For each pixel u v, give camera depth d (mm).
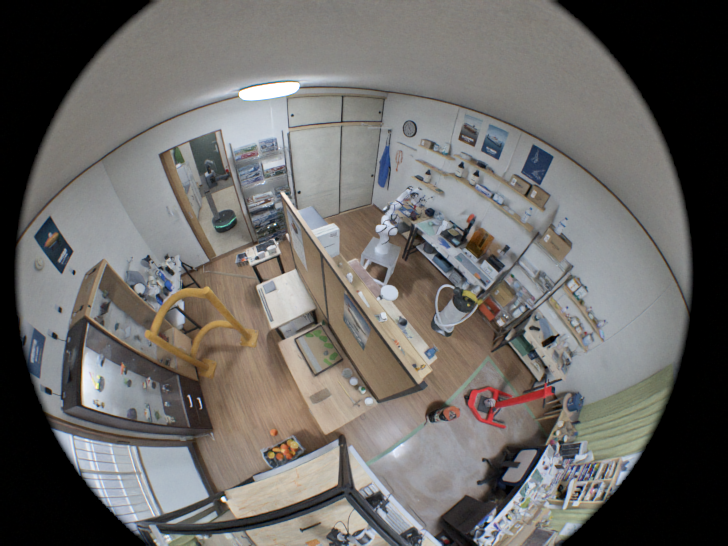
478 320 2520
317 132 2455
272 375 1937
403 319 1629
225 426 1464
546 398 1640
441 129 2047
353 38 194
